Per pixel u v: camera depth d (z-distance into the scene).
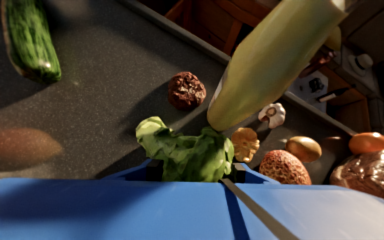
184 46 0.272
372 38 1.374
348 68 1.381
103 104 0.198
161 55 0.251
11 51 0.148
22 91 0.175
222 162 0.083
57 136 0.172
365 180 0.200
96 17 0.235
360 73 1.386
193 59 0.269
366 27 1.336
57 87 0.188
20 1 0.169
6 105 0.166
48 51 0.173
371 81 1.431
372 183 0.191
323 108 1.152
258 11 0.676
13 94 0.171
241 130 0.239
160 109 0.220
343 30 1.430
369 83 1.406
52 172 0.161
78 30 0.220
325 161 0.291
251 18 0.715
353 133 0.323
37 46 0.163
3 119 0.162
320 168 0.281
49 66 0.168
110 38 0.231
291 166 0.194
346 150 0.320
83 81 0.199
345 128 0.320
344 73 1.397
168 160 0.135
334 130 0.329
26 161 0.157
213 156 0.080
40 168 0.159
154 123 0.163
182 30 0.264
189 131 0.223
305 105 0.303
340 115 1.664
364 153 0.264
